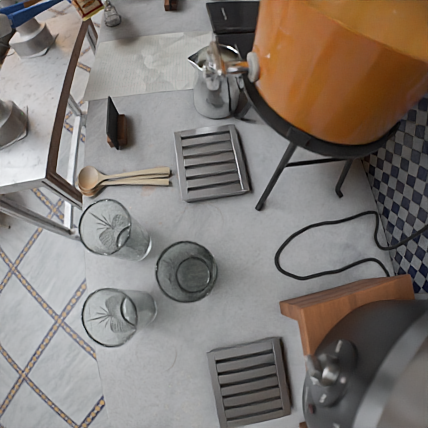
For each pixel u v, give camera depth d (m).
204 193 0.413
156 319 0.374
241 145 0.464
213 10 0.569
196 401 0.337
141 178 0.431
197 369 0.353
